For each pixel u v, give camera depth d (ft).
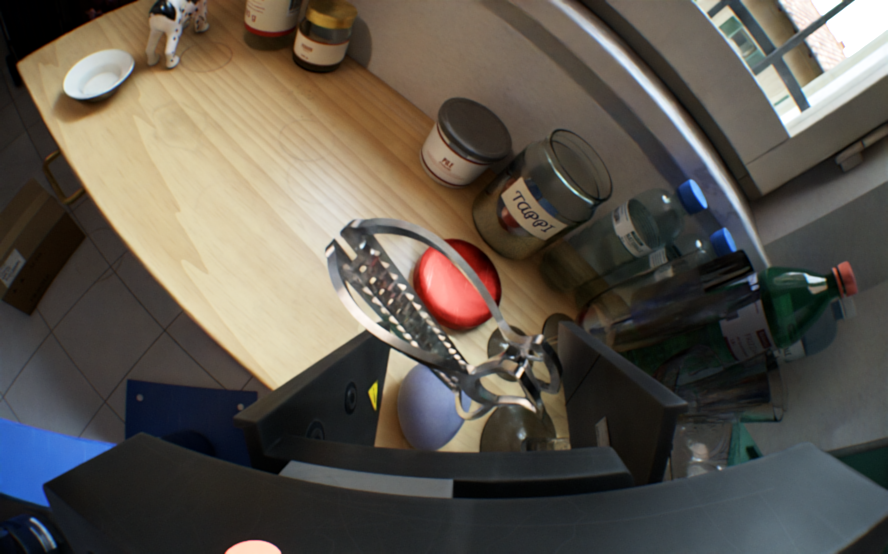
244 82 1.063
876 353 0.609
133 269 2.676
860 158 0.636
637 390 0.173
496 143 1.186
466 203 1.337
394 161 1.249
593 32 0.824
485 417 1.033
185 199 0.831
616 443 0.193
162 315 2.709
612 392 0.211
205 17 0.984
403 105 1.396
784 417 0.879
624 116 1.037
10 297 1.531
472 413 0.435
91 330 2.250
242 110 1.021
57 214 1.943
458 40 1.127
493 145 1.172
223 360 2.883
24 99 2.134
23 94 2.124
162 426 2.321
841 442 0.587
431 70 1.277
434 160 1.224
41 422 1.628
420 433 0.782
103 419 2.044
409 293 0.418
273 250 0.919
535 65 1.070
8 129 1.953
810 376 0.865
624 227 1.016
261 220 0.931
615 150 1.147
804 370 0.908
